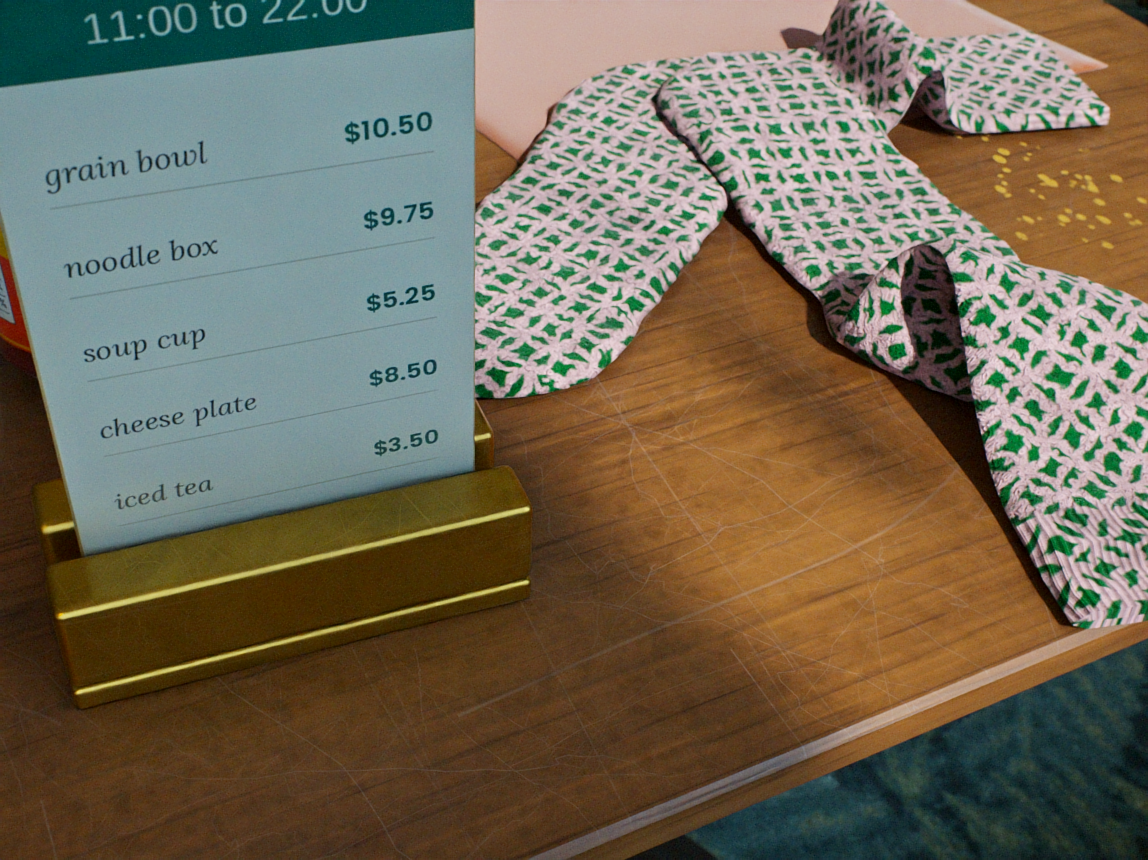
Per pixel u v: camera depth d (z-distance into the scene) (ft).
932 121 2.089
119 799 1.179
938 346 1.595
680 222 1.806
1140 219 1.915
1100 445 1.503
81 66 0.966
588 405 1.578
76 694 1.228
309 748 1.224
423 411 1.264
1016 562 1.428
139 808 1.173
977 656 1.334
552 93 2.095
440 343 1.223
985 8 2.384
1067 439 1.501
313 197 1.092
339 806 1.183
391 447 1.276
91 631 1.187
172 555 1.219
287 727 1.240
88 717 1.238
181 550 1.224
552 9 2.304
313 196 1.091
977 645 1.344
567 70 2.151
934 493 1.497
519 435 1.536
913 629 1.356
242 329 1.143
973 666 1.325
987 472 1.525
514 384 1.568
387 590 1.282
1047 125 2.064
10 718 1.234
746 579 1.394
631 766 1.225
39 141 0.988
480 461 1.371
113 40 0.963
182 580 1.199
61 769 1.198
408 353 1.217
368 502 1.278
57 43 0.951
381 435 1.264
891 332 1.610
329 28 1.012
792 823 4.095
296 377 1.191
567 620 1.345
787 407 1.591
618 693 1.283
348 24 1.015
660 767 1.226
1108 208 1.932
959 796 4.189
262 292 1.128
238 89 1.016
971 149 2.034
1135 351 1.545
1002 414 1.500
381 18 1.021
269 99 1.029
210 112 1.020
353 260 1.140
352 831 1.166
